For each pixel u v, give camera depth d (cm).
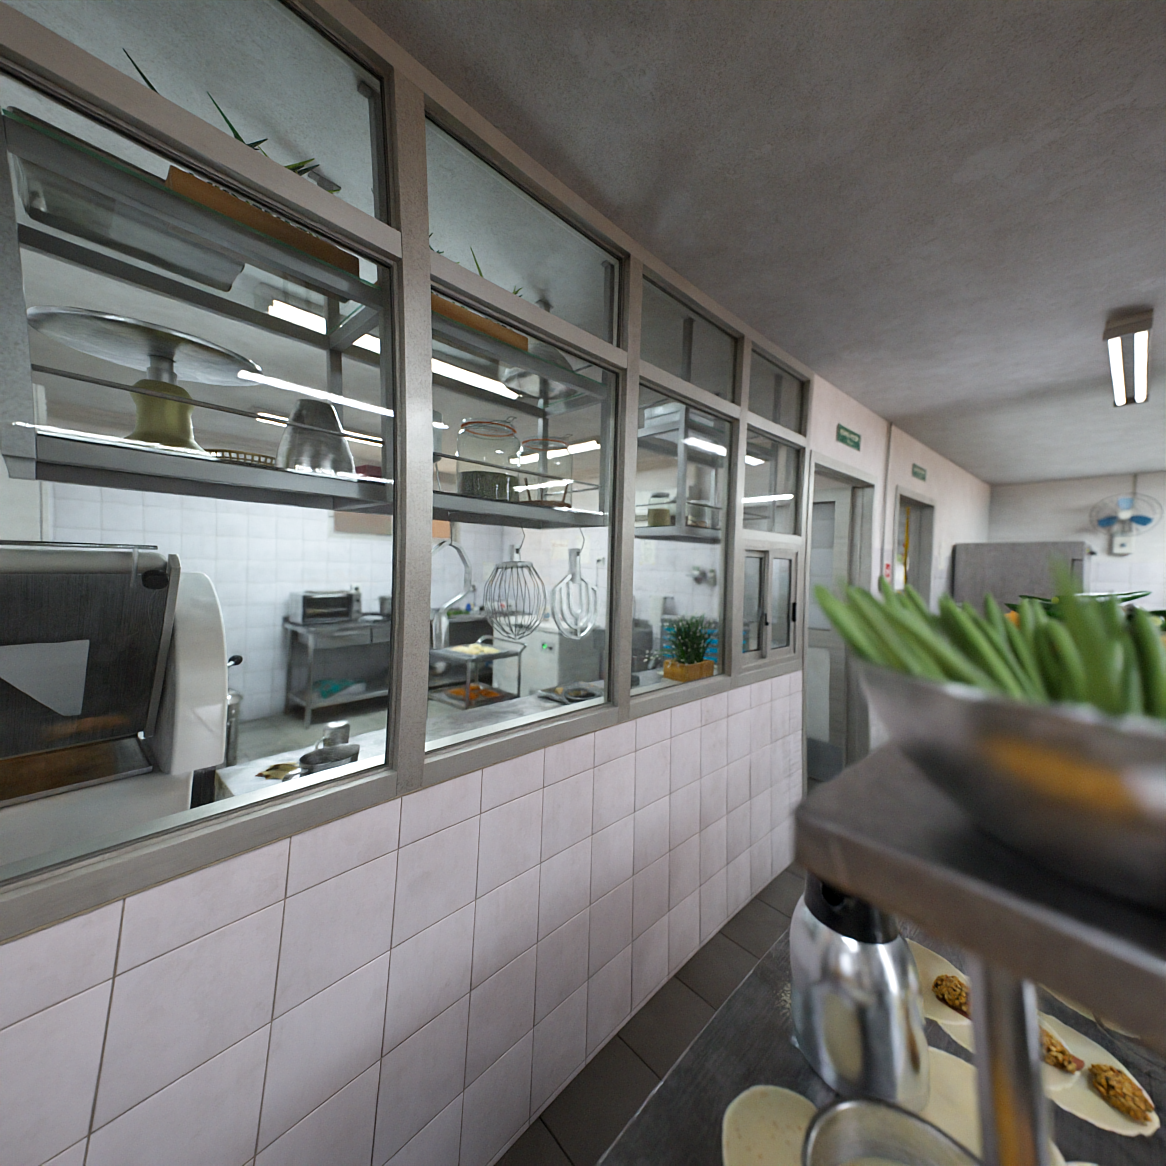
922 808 34.4
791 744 259.3
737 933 210.6
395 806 113.4
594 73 113.7
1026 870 28.6
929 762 29.3
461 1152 130.4
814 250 167.9
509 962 137.5
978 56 113.2
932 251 171.0
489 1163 136.2
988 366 261.9
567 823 150.1
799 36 107.3
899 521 522.9
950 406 320.4
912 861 28.8
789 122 124.3
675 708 187.5
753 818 231.7
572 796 151.2
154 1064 90.2
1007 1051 34.2
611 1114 147.5
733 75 113.9
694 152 131.4
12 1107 80.9
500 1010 136.1
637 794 172.9
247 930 96.6
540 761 141.9
